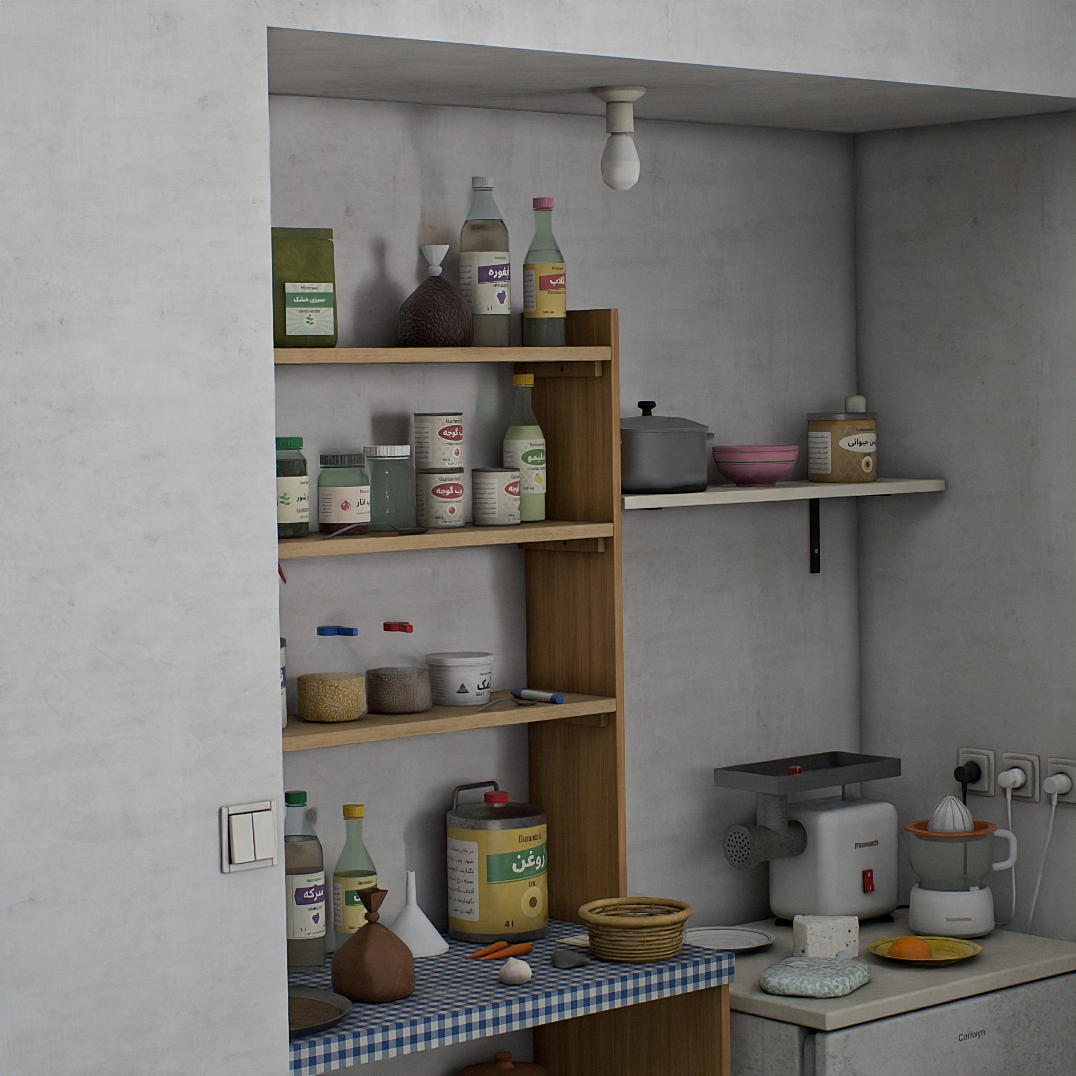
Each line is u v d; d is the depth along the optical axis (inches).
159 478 131.23
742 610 193.81
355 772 171.75
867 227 199.29
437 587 175.61
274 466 135.62
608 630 174.54
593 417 174.61
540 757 180.08
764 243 194.11
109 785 129.93
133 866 130.95
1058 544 187.74
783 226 195.31
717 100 174.21
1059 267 186.50
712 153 190.47
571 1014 159.74
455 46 143.87
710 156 190.35
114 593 129.78
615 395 173.43
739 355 192.82
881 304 198.65
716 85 165.23
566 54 148.23
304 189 167.78
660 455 177.32
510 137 178.43
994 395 191.27
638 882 188.02
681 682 190.10
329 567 169.93
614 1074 176.18
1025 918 191.47
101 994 129.99
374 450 167.08
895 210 197.21
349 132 169.88
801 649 197.89
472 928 172.43
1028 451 189.28
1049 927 189.92
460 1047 178.06
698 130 189.52
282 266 160.89
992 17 170.25
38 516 126.95
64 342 127.57
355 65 151.73
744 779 187.08
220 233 133.08
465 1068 176.37
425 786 175.47
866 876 190.42
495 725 167.79
